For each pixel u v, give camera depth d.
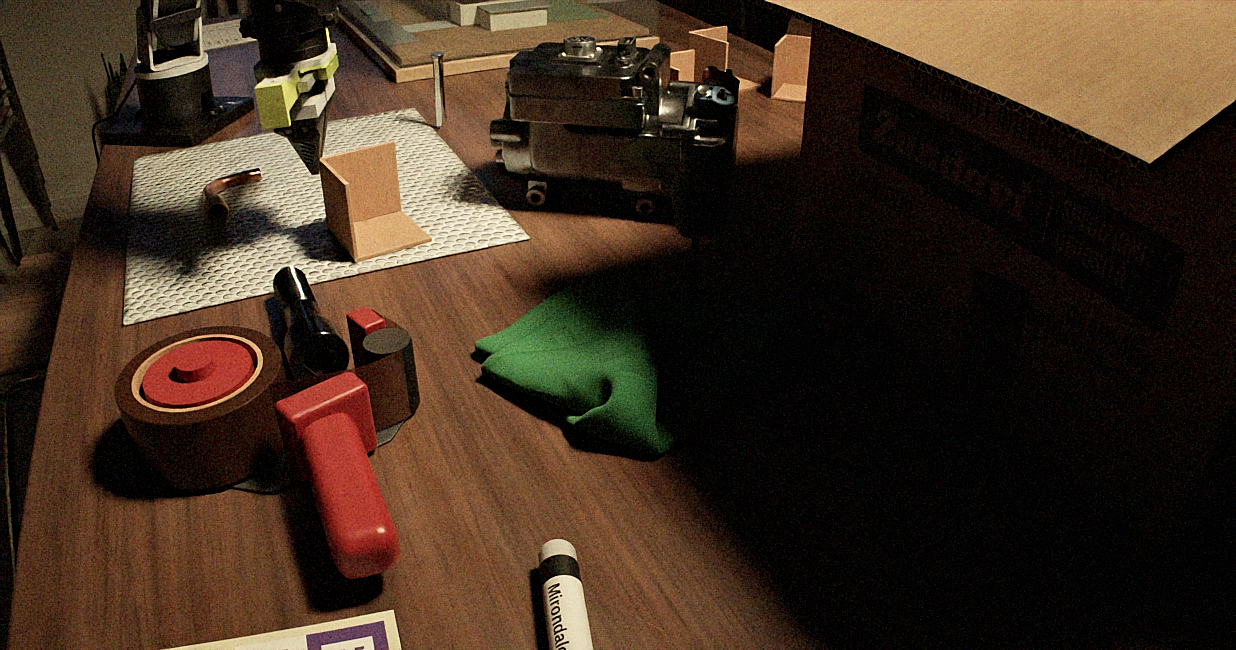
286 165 0.920
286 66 0.664
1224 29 0.326
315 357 0.586
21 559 0.430
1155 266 0.430
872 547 0.469
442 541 0.469
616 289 0.639
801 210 0.737
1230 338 0.393
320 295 0.691
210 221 0.784
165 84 0.979
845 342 0.646
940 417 0.569
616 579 0.450
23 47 2.295
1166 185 0.414
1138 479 0.463
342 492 0.438
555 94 0.758
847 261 0.692
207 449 0.476
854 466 0.527
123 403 0.476
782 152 0.974
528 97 0.763
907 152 0.603
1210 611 0.414
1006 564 0.455
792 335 0.602
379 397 0.533
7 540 1.404
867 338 0.651
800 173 0.728
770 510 0.495
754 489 0.510
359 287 0.703
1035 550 0.463
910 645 0.411
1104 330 0.471
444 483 0.509
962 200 0.562
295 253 0.746
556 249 0.764
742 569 0.456
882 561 0.460
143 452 0.479
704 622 0.426
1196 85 0.304
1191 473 0.428
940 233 0.588
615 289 0.639
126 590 0.421
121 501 0.479
